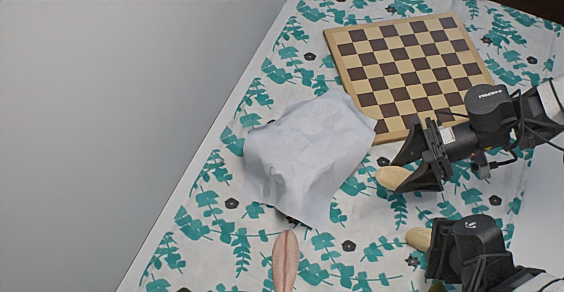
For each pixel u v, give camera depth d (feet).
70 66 2.778
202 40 4.036
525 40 5.231
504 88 3.727
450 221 3.731
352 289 4.083
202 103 4.390
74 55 2.778
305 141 4.354
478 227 3.345
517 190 4.487
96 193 3.388
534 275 3.212
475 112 3.708
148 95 3.592
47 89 2.671
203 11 3.901
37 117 2.668
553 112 3.715
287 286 4.056
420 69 4.967
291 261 4.132
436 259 3.810
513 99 3.952
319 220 4.304
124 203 3.752
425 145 4.147
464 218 3.464
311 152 4.318
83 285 3.575
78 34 2.752
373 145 4.634
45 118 2.727
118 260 3.924
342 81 4.895
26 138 2.641
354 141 4.377
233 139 4.640
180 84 3.949
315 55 5.064
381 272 4.147
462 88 4.885
